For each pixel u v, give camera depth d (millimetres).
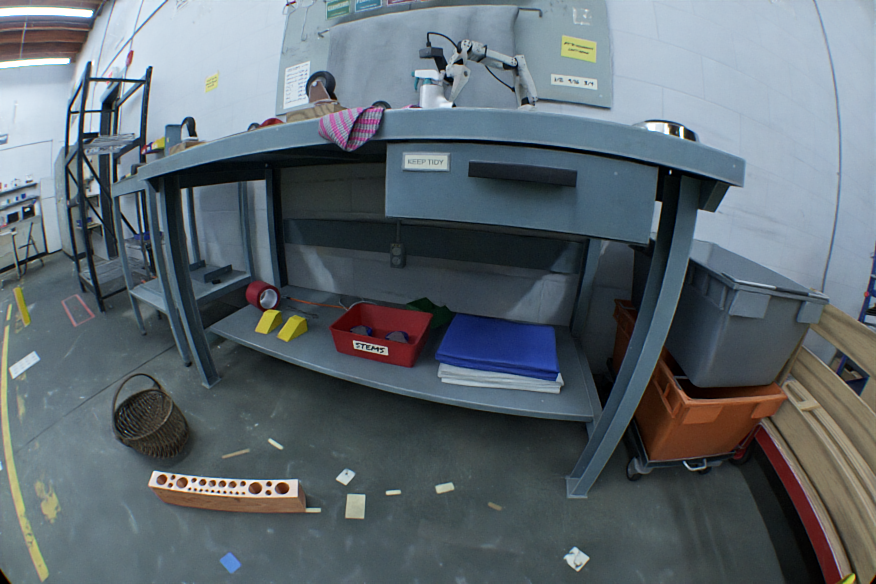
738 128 692
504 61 622
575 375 792
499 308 1178
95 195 1987
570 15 750
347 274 1307
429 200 418
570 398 696
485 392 731
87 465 336
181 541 327
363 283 1299
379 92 957
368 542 492
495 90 864
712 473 544
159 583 188
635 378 478
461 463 751
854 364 479
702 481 532
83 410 507
